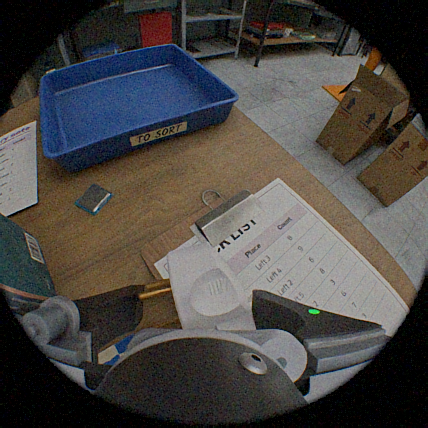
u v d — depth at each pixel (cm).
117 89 38.0
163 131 29.3
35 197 24.0
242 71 200.5
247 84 186.0
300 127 157.1
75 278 19.9
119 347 17.0
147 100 36.5
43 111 26.5
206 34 213.1
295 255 23.1
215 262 12.7
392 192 114.4
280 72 209.1
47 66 130.4
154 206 25.4
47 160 27.8
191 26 196.5
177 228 23.7
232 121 35.7
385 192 118.7
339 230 25.4
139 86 39.0
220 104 30.0
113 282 20.2
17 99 122.9
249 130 34.8
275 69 212.0
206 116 31.4
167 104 36.3
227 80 186.7
